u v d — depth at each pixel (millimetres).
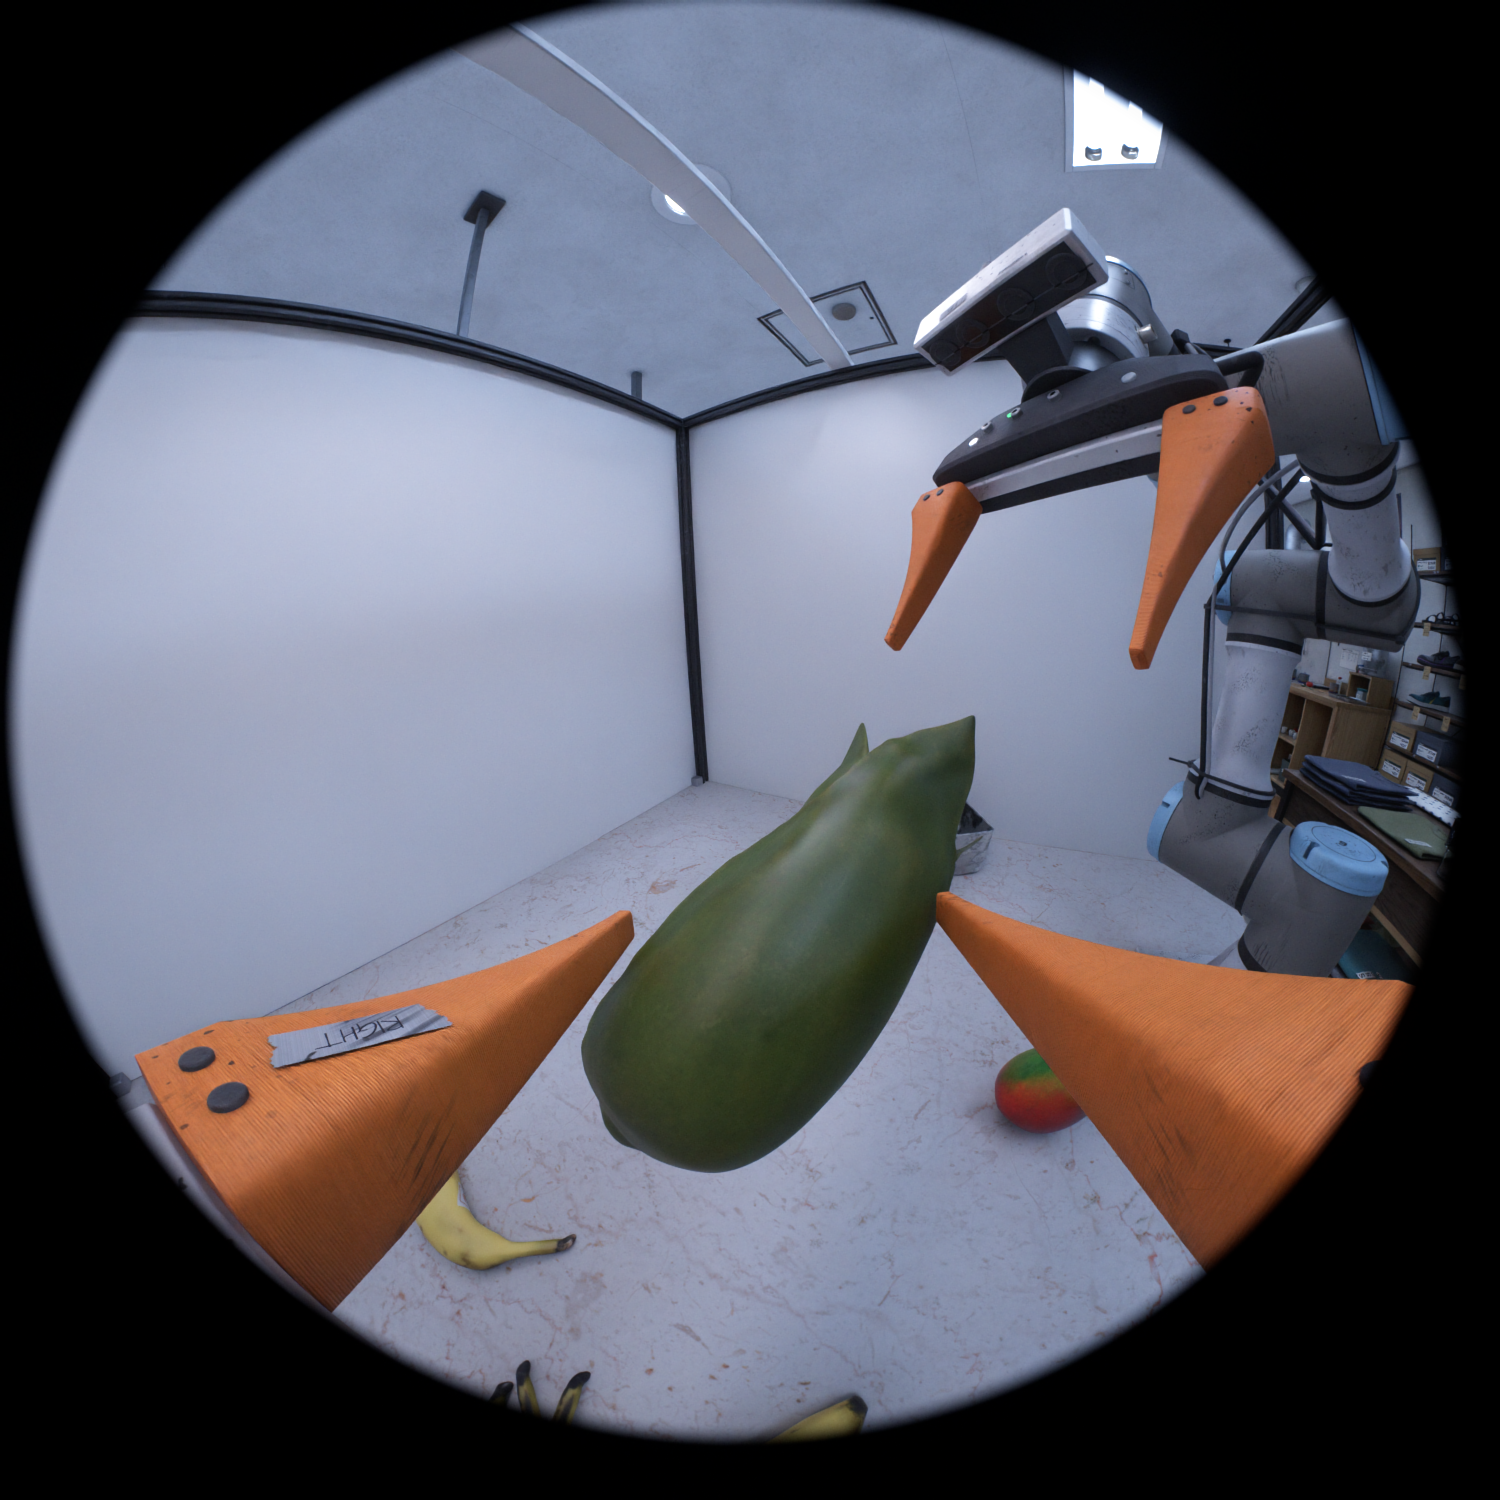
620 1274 106
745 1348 65
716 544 736
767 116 343
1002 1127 179
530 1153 181
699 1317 84
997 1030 266
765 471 642
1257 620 171
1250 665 183
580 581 581
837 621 648
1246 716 188
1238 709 195
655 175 160
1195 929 282
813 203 623
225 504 179
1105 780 458
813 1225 140
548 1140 195
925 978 346
